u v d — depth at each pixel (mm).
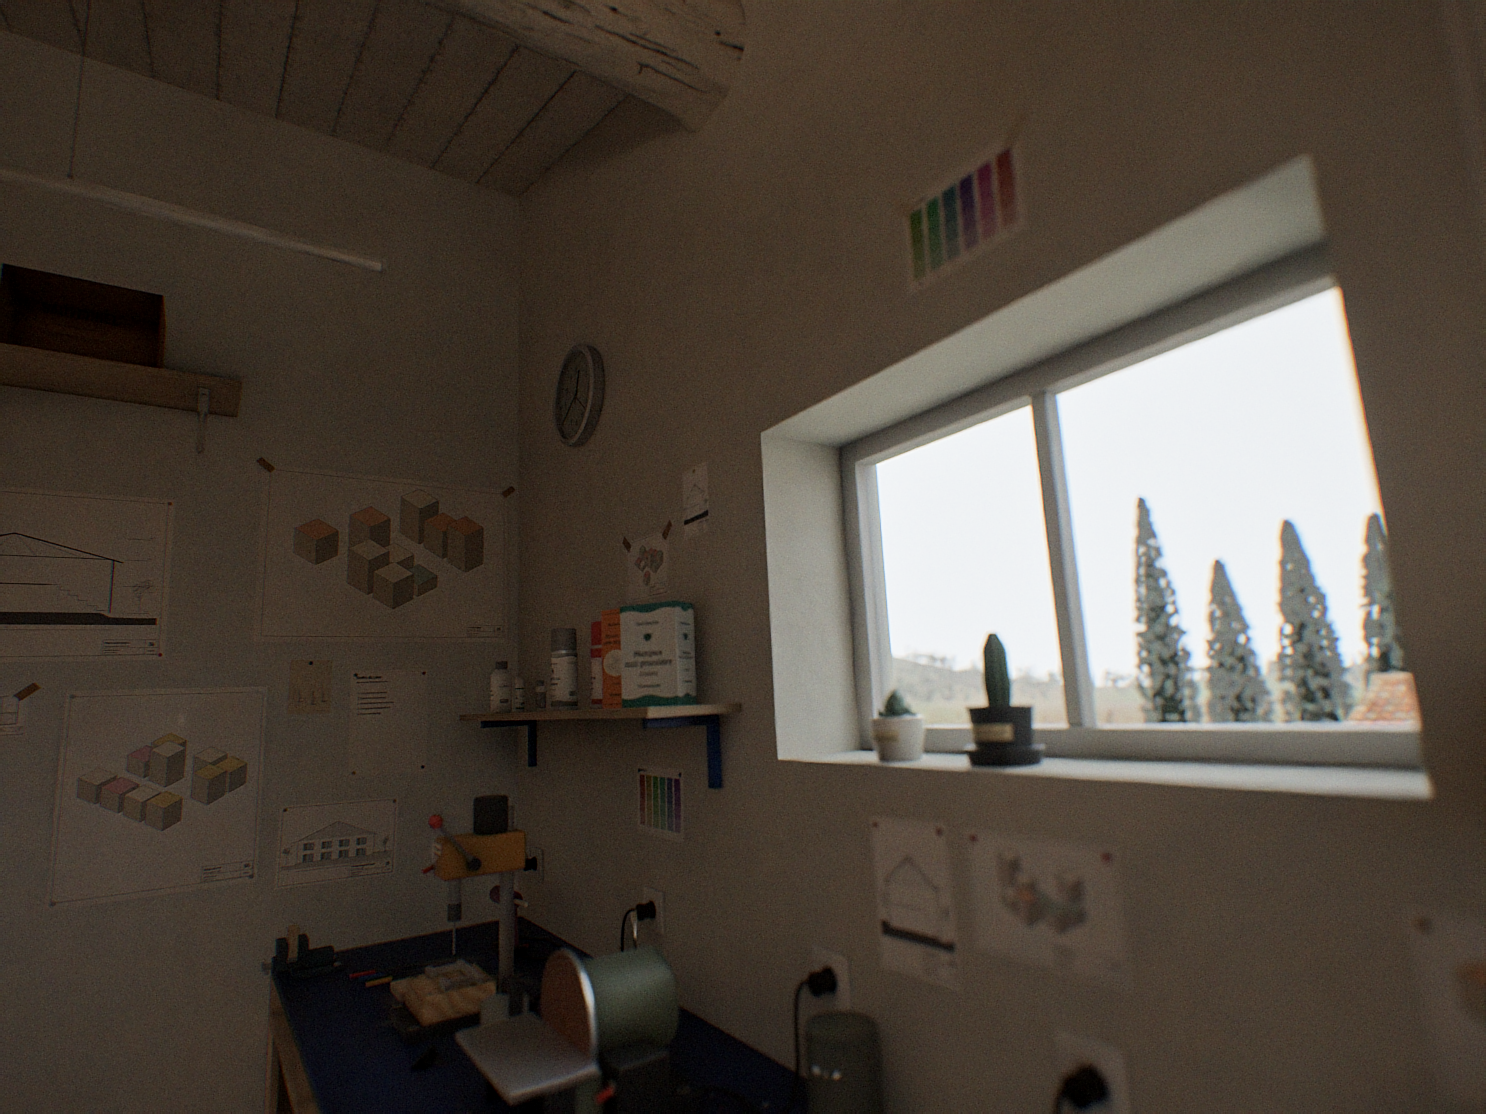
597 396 2089
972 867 1037
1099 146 949
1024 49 1047
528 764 2342
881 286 1246
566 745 2171
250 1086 1974
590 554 2114
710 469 1637
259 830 2067
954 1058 1044
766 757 1421
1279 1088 739
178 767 1994
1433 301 679
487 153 2492
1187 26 869
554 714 1728
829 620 1514
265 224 2328
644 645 1541
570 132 2309
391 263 2518
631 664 1549
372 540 2347
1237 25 826
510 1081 1067
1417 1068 658
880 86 1276
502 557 2560
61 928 1828
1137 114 911
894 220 1231
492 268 2711
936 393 1336
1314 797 729
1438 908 653
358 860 2187
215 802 2024
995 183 1072
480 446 2582
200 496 2123
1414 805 670
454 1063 1387
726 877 1502
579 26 1502
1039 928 951
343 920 2145
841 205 1339
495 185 2727
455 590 2458
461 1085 1304
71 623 1928
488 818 1667
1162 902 836
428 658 2381
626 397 1988
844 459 1587
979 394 1317
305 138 2433
